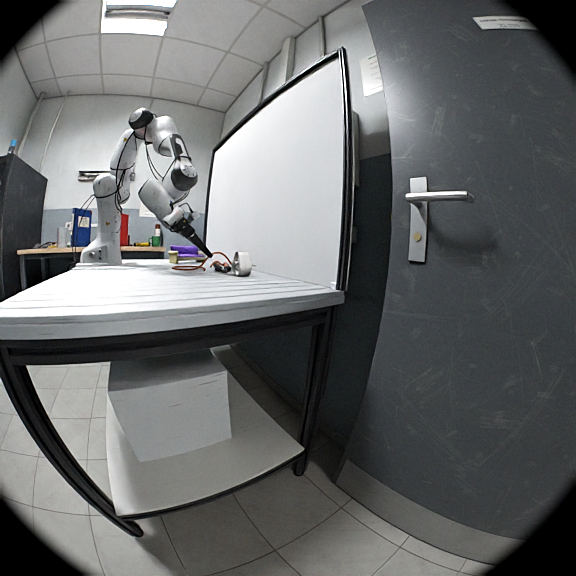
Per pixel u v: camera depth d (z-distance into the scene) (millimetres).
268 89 1250
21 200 689
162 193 585
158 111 1616
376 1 252
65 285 323
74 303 226
